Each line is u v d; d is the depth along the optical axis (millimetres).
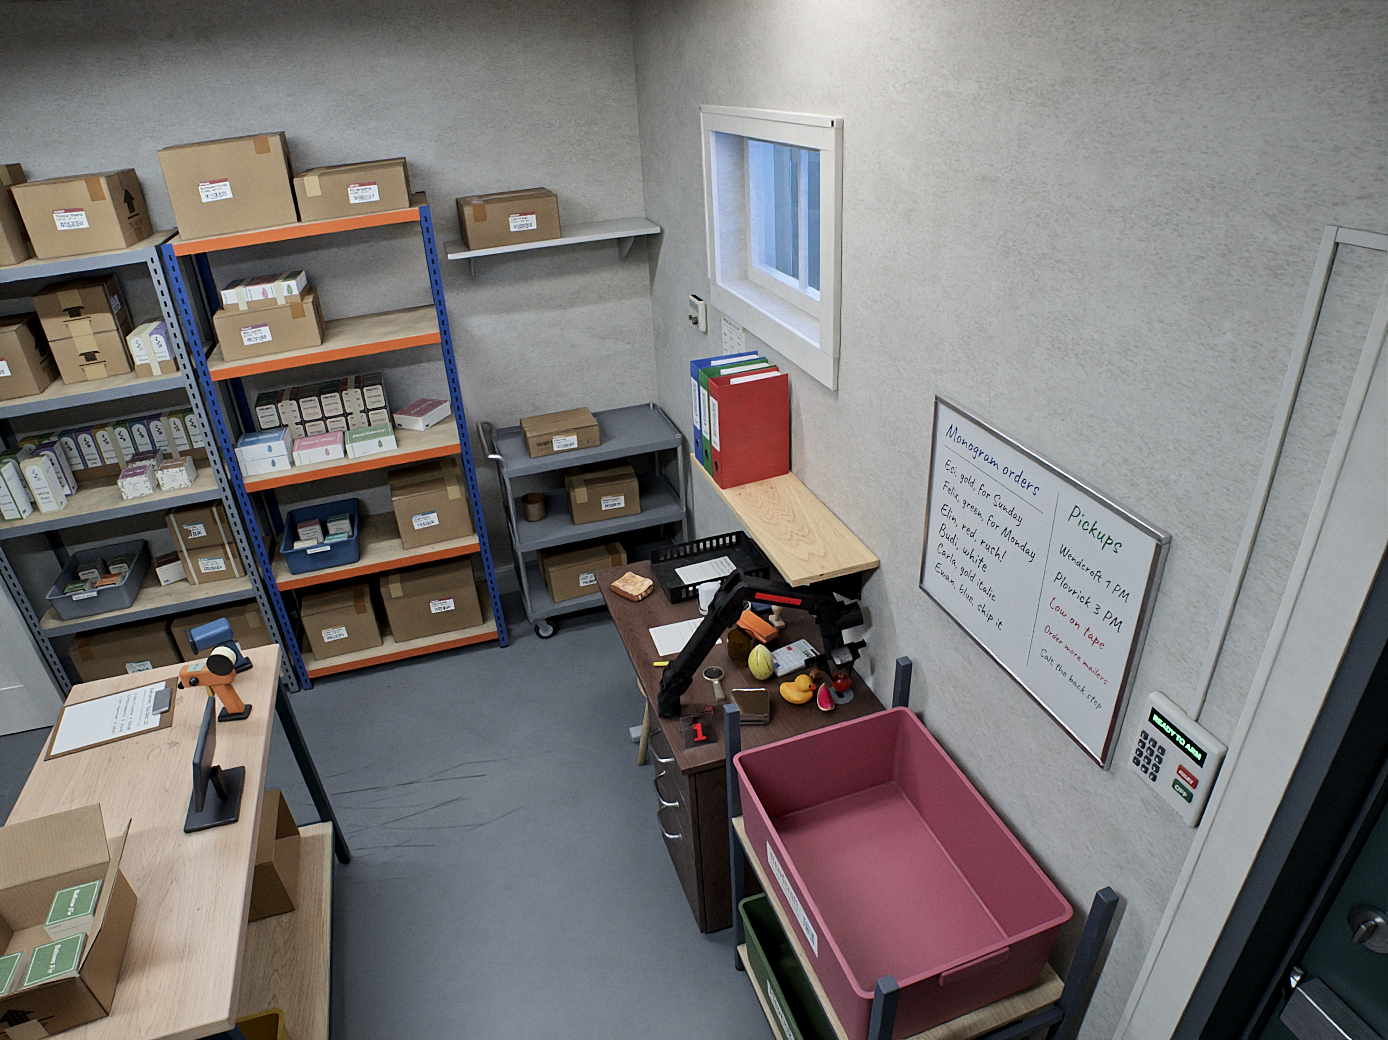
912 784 2047
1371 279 854
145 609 3243
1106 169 1181
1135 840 1392
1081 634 1429
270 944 2280
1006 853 1688
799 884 1613
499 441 3753
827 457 2347
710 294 3023
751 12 2209
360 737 3356
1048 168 1296
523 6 3131
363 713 3485
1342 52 835
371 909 2631
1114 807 1434
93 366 2938
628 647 2582
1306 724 1012
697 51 2652
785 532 2297
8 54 2692
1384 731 1004
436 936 2539
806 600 2175
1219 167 1002
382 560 3490
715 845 2315
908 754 2047
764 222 2795
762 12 2146
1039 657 1559
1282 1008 1294
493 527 4080
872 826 2011
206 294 3202
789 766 1996
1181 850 1287
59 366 2895
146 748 2037
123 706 2177
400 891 2692
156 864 1716
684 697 2369
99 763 1992
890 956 1701
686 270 3237
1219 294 1044
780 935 2299
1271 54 906
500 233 3213
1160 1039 1377
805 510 2397
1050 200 1309
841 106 1872
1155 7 1036
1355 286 872
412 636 3753
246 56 2914
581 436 3605
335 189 2847
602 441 3688
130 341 2867
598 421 3888
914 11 1531
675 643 2585
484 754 3252
